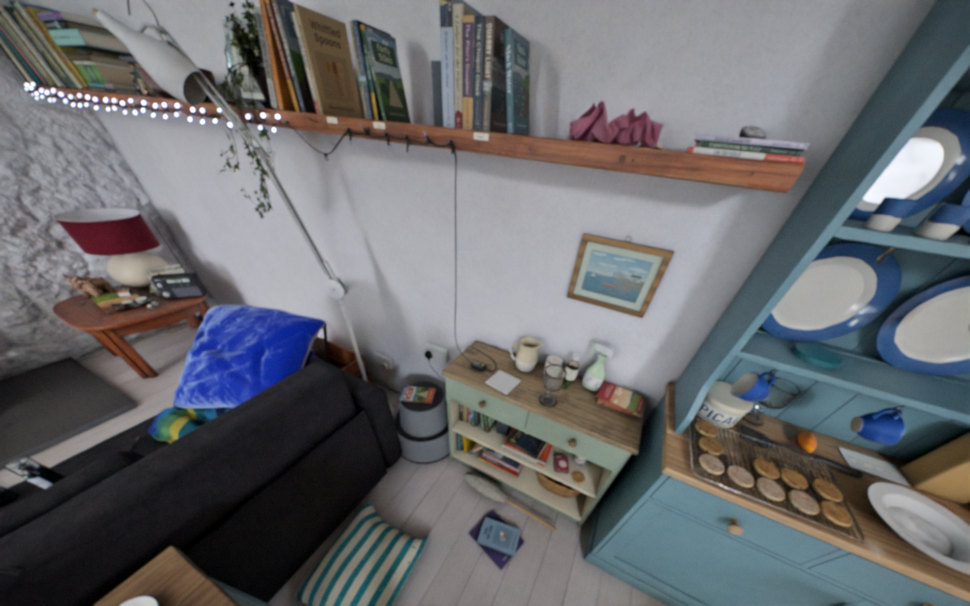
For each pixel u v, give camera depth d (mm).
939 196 594
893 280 696
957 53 418
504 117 796
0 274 1805
